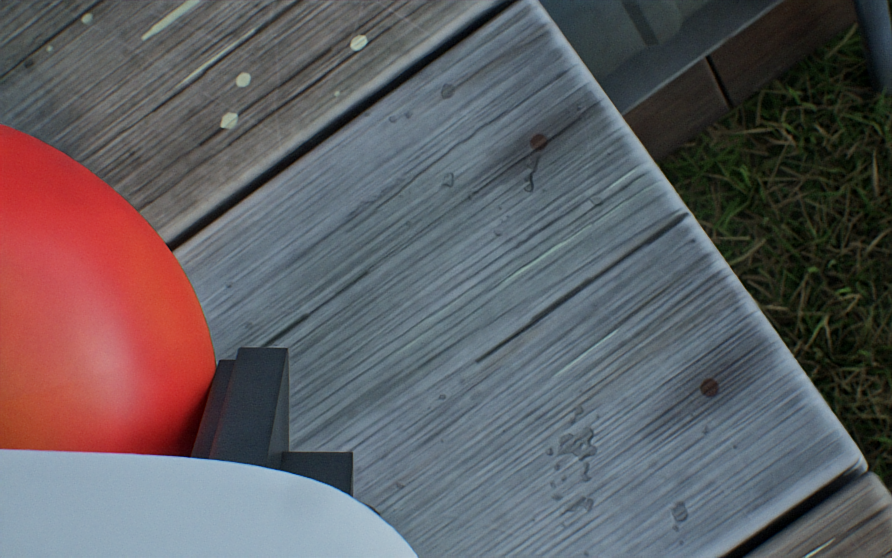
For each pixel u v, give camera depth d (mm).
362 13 545
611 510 499
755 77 1417
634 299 509
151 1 562
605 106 523
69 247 184
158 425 186
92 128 558
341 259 531
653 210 513
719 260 507
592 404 506
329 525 126
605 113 522
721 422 497
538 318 514
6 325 179
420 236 527
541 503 504
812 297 1399
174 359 189
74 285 182
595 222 516
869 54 1342
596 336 510
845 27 1437
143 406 185
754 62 1389
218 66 552
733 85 1405
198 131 550
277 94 546
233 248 539
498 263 520
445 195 528
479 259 522
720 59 1345
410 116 535
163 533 122
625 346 507
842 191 1408
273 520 126
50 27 568
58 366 180
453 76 534
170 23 559
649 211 513
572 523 501
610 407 505
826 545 485
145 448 185
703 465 496
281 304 532
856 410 1368
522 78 529
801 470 490
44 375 179
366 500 515
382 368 522
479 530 506
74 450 181
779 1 1284
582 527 500
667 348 505
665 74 1290
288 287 533
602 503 500
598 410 506
